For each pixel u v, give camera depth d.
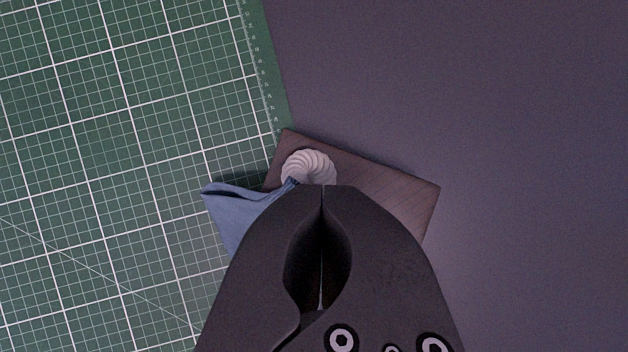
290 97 0.231
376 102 0.232
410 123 0.232
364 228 0.098
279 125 0.229
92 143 0.228
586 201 0.235
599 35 0.232
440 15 0.230
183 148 0.229
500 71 0.232
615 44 0.232
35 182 0.229
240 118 0.229
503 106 0.233
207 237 0.231
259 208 0.194
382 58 0.231
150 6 0.226
